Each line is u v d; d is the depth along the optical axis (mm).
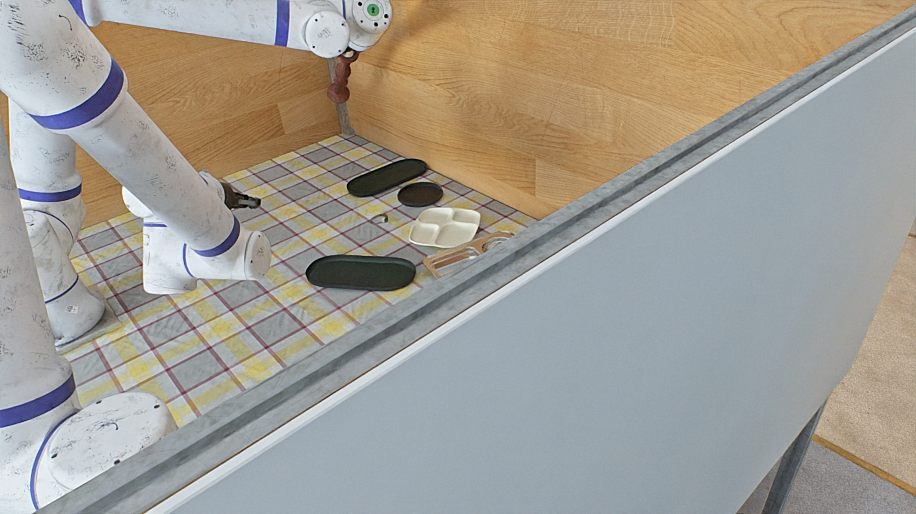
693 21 1174
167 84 1932
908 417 2156
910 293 2700
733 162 420
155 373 1356
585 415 420
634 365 444
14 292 808
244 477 228
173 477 222
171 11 1205
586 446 444
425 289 305
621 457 505
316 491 259
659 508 651
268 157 2267
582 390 401
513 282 305
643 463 551
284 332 1441
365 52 2105
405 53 1931
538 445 389
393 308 294
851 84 525
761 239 526
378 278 1589
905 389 2260
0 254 787
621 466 514
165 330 1479
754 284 564
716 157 402
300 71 2218
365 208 1911
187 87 1977
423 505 323
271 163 2242
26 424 831
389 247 1715
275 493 243
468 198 1917
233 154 2171
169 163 922
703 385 582
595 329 378
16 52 669
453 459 325
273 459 235
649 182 380
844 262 790
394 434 281
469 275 313
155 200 947
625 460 515
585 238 333
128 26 1798
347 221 1852
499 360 317
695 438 638
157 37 1861
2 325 801
